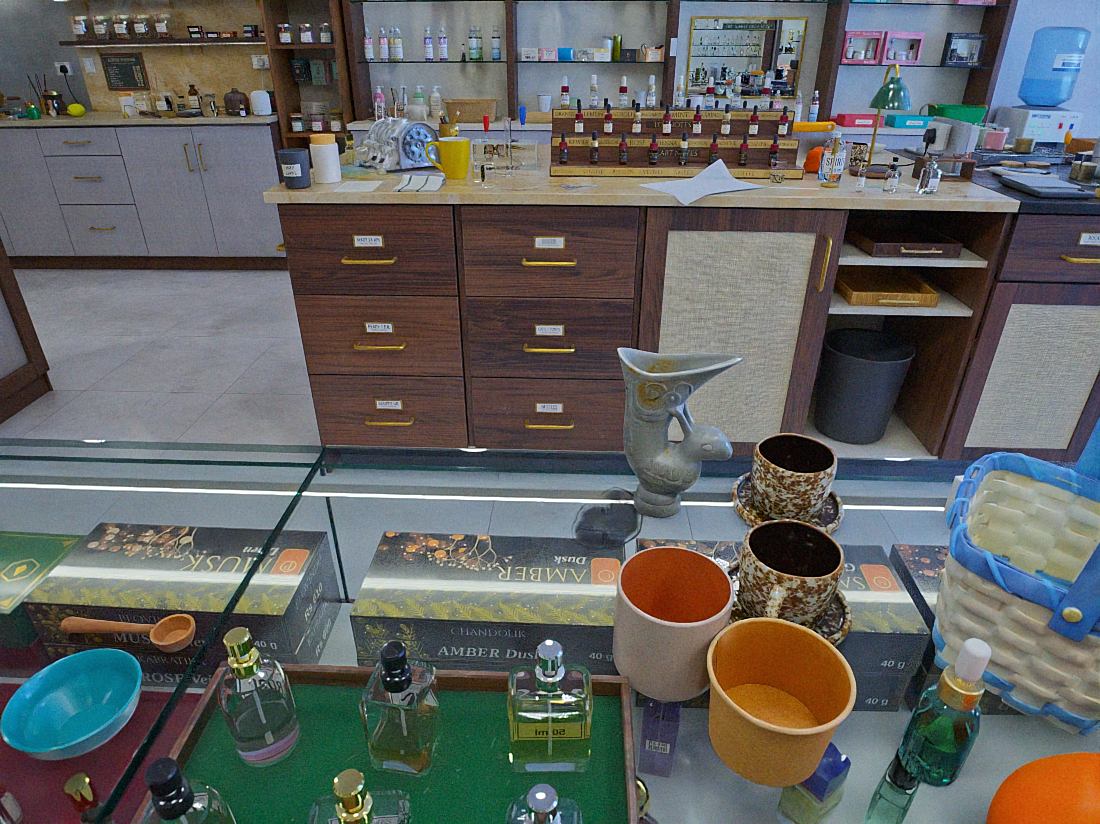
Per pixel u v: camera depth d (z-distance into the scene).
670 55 3.758
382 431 2.194
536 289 1.945
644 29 3.930
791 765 0.412
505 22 3.941
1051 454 2.136
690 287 1.930
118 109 4.249
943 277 2.127
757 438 2.158
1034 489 0.552
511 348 2.036
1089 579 0.387
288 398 2.781
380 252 1.911
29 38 4.073
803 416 2.128
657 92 4.089
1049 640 0.423
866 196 1.789
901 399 2.393
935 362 2.168
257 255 4.199
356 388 2.122
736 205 1.797
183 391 2.836
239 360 3.108
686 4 3.860
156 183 4.008
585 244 1.877
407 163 2.081
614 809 0.408
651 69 4.030
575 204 1.814
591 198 1.804
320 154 1.894
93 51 4.091
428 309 1.987
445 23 3.956
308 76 4.062
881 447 2.226
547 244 1.879
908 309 1.968
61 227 4.158
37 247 4.226
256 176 3.968
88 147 3.921
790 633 0.463
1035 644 0.431
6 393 2.582
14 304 2.607
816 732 0.389
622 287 1.932
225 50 4.066
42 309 3.708
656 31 3.933
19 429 2.559
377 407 2.150
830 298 1.941
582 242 1.875
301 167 1.837
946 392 2.099
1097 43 3.865
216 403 2.743
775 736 0.397
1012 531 0.566
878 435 2.234
